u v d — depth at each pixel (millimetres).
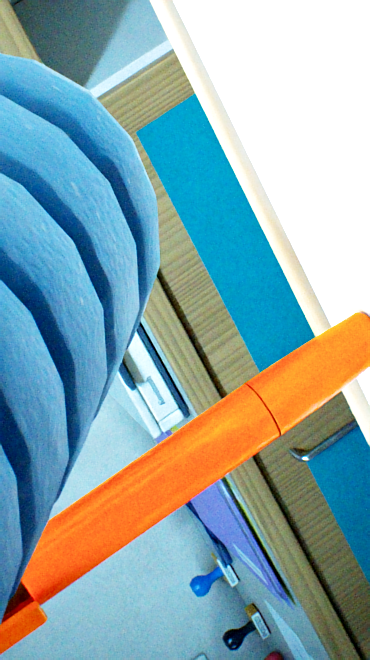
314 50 268
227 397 321
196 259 2117
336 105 273
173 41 335
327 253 327
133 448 2715
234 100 323
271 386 319
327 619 2335
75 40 2185
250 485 2224
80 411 60
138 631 2816
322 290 345
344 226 307
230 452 316
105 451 2697
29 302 57
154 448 318
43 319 58
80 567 311
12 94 68
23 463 53
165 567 2802
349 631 2375
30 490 54
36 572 308
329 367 321
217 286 2138
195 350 2137
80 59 2120
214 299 2143
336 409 2262
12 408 53
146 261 70
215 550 2678
